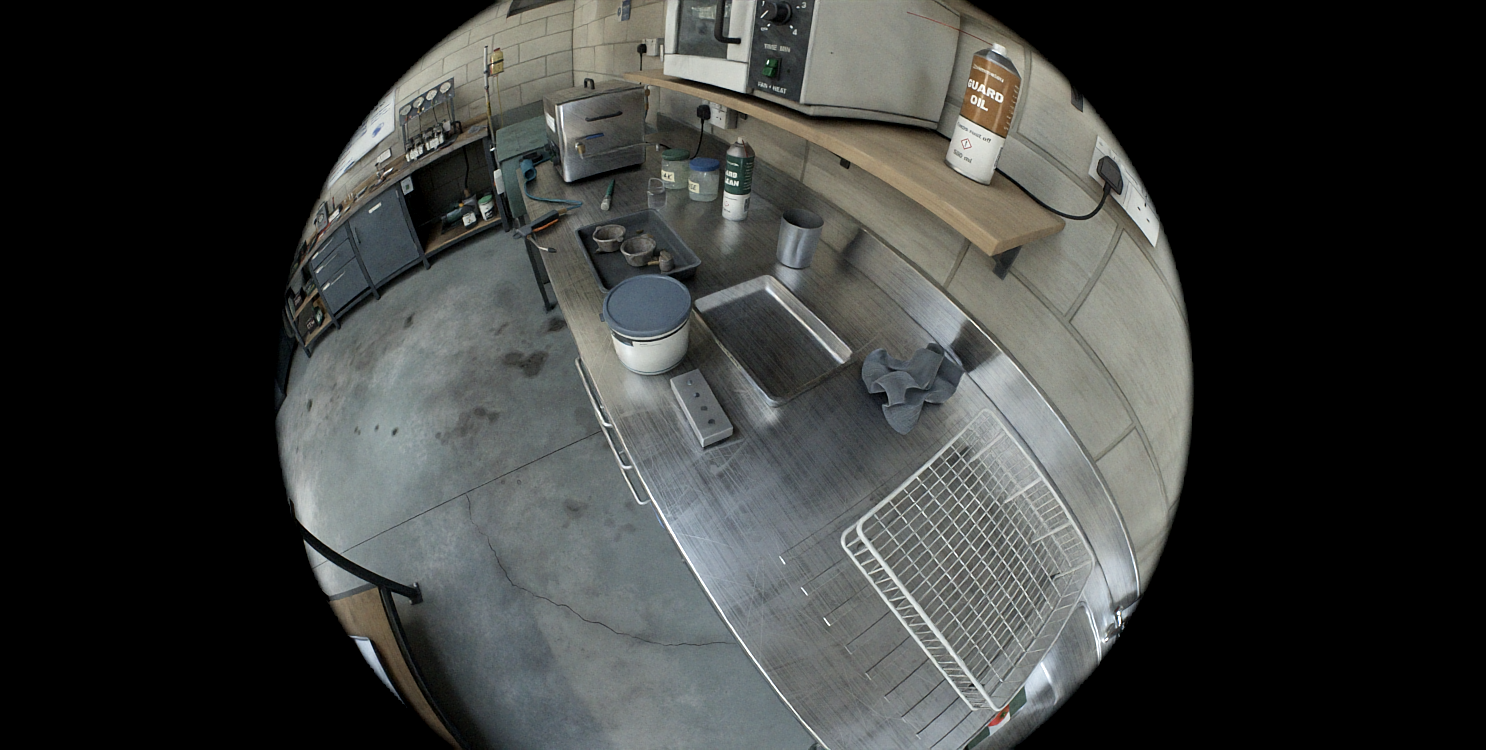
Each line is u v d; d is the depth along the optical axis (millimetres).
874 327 697
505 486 1329
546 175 1051
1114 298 327
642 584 1184
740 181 791
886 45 291
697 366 610
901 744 278
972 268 567
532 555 1188
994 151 293
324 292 1424
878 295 756
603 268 737
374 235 1576
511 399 1567
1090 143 226
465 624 964
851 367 633
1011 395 569
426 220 2192
